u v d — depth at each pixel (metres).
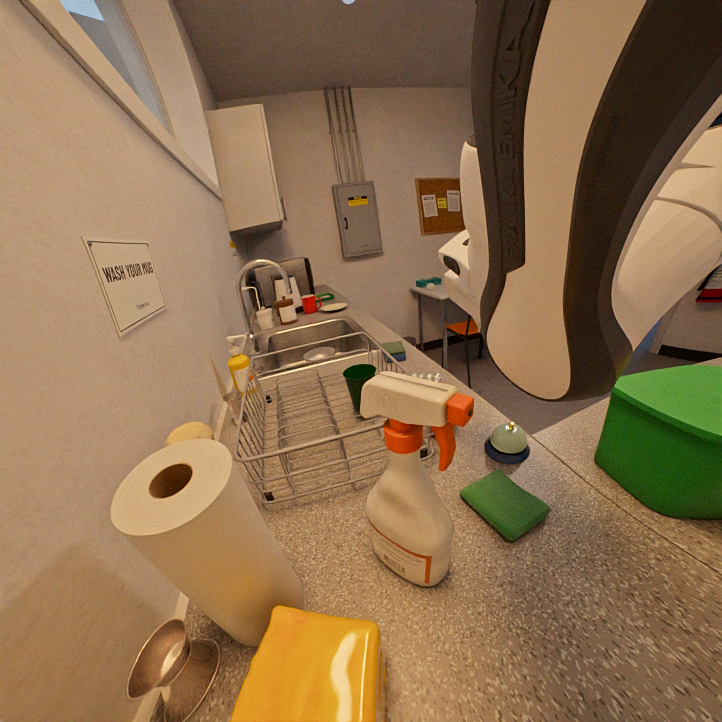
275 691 0.161
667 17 0.055
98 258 0.309
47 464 0.193
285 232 2.354
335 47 1.502
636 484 0.317
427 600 0.276
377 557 0.341
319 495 0.458
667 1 0.054
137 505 0.178
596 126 0.065
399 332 2.976
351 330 1.268
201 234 0.900
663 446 0.279
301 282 1.999
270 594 0.234
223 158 1.346
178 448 0.242
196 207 0.872
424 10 1.398
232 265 1.463
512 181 0.093
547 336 0.128
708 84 0.059
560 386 0.140
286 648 0.181
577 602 0.241
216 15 1.245
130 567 0.243
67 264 0.256
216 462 0.218
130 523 0.162
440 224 2.611
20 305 0.201
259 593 0.221
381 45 1.546
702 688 0.207
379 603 0.282
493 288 0.147
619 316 0.112
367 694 0.154
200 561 0.176
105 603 0.210
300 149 2.096
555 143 0.074
